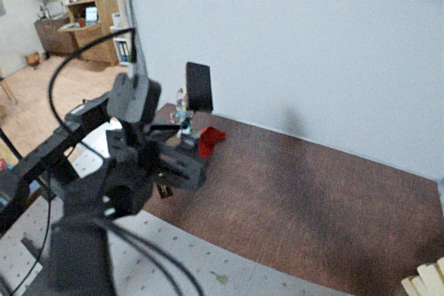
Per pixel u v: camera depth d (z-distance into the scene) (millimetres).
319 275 483
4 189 218
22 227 559
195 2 664
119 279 482
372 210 601
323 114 742
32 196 1159
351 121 708
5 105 2672
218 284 482
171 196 663
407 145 654
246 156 775
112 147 293
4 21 3082
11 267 468
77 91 2740
